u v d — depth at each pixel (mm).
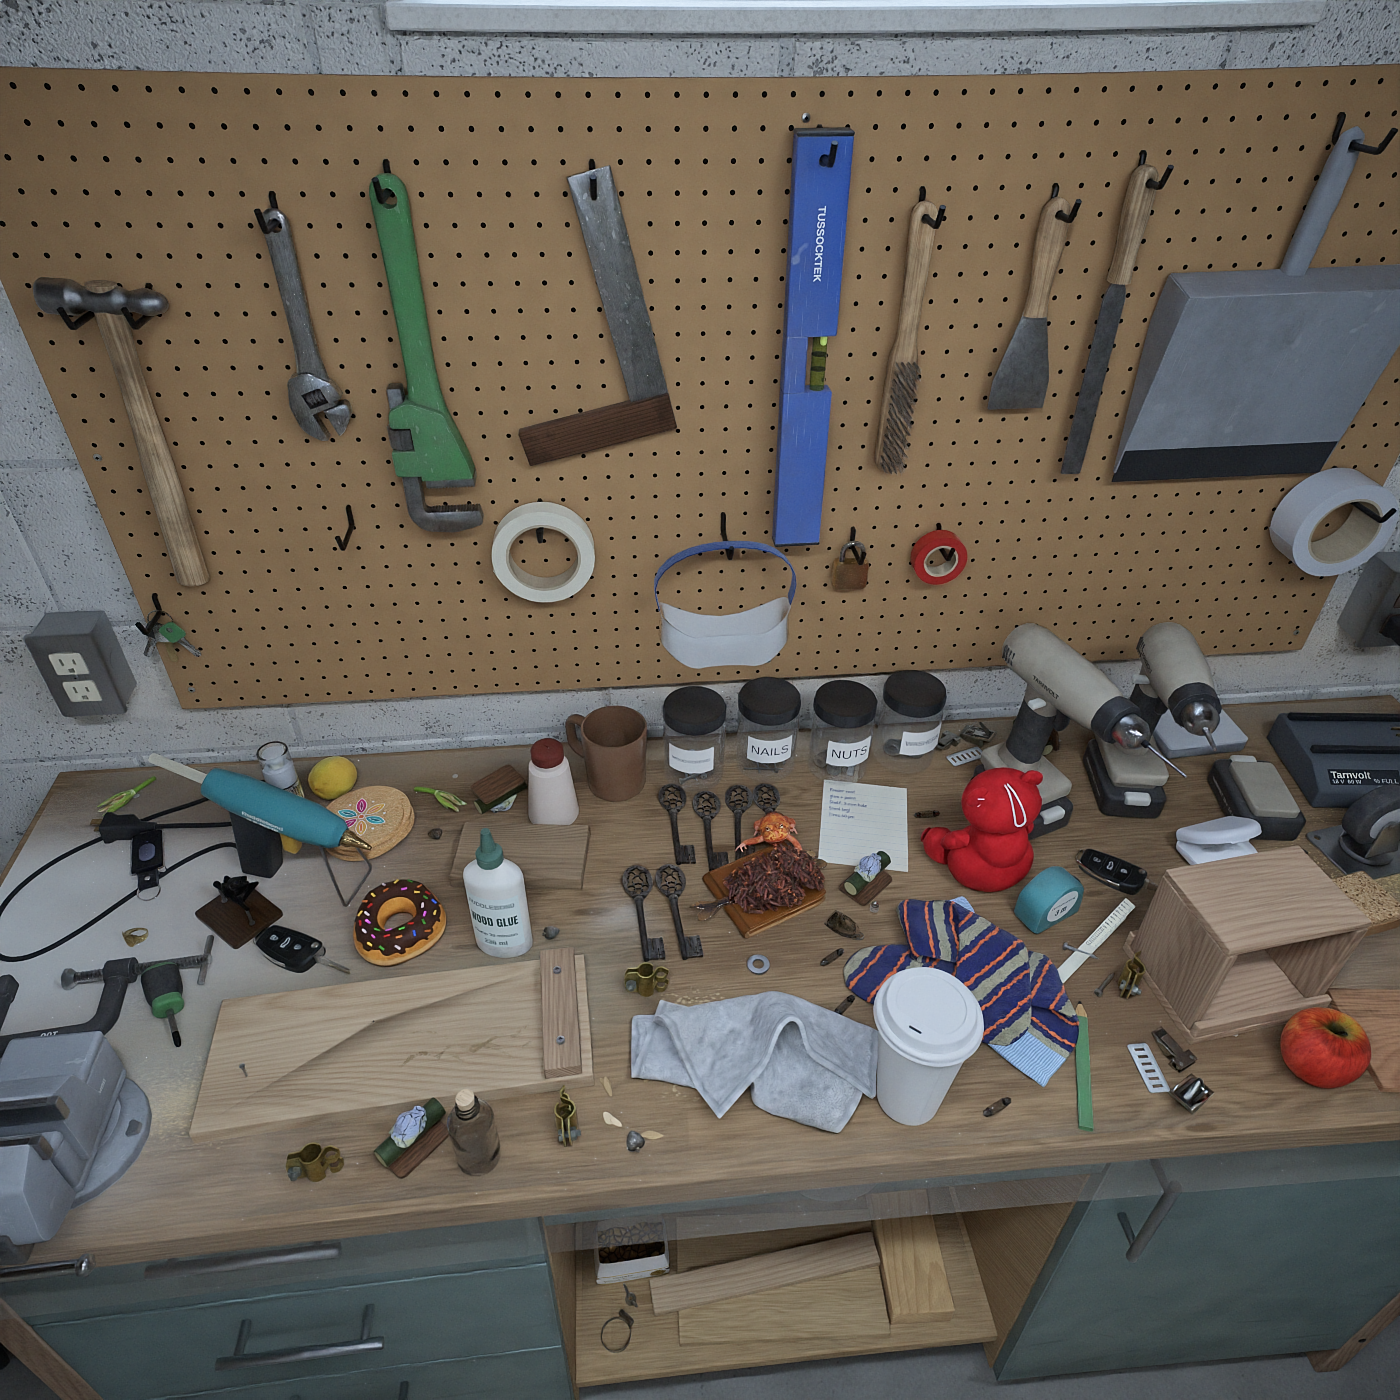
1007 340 1056
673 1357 1445
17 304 942
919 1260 1511
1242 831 1156
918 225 951
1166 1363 1520
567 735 1296
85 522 1106
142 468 1014
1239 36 927
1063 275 1020
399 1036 997
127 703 1261
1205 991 986
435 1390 1301
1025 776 1092
